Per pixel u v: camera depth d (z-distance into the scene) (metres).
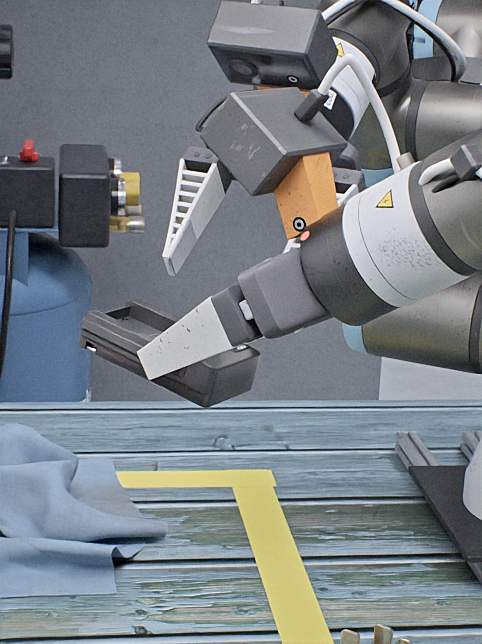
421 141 0.969
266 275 0.686
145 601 1.005
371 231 0.666
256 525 1.140
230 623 0.979
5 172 1.793
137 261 2.540
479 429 1.384
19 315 1.825
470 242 0.642
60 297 1.872
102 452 1.282
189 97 2.456
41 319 1.849
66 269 1.905
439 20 1.150
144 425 1.355
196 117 2.466
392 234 0.658
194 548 1.094
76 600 1.002
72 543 1.024
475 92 0.959
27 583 1.021
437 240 0.648
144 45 2.428
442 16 1.149
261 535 1.122
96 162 1.899
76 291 1.905
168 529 1.126
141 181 2.498
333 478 1.245
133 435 1.327
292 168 0.703
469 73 1.129
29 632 0.954
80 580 1.030
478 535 1.078
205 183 0.855
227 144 0.699
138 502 1.175
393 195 0.662
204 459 1.276
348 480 1.242
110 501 1.169
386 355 1.141
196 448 1.301
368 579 1.054
